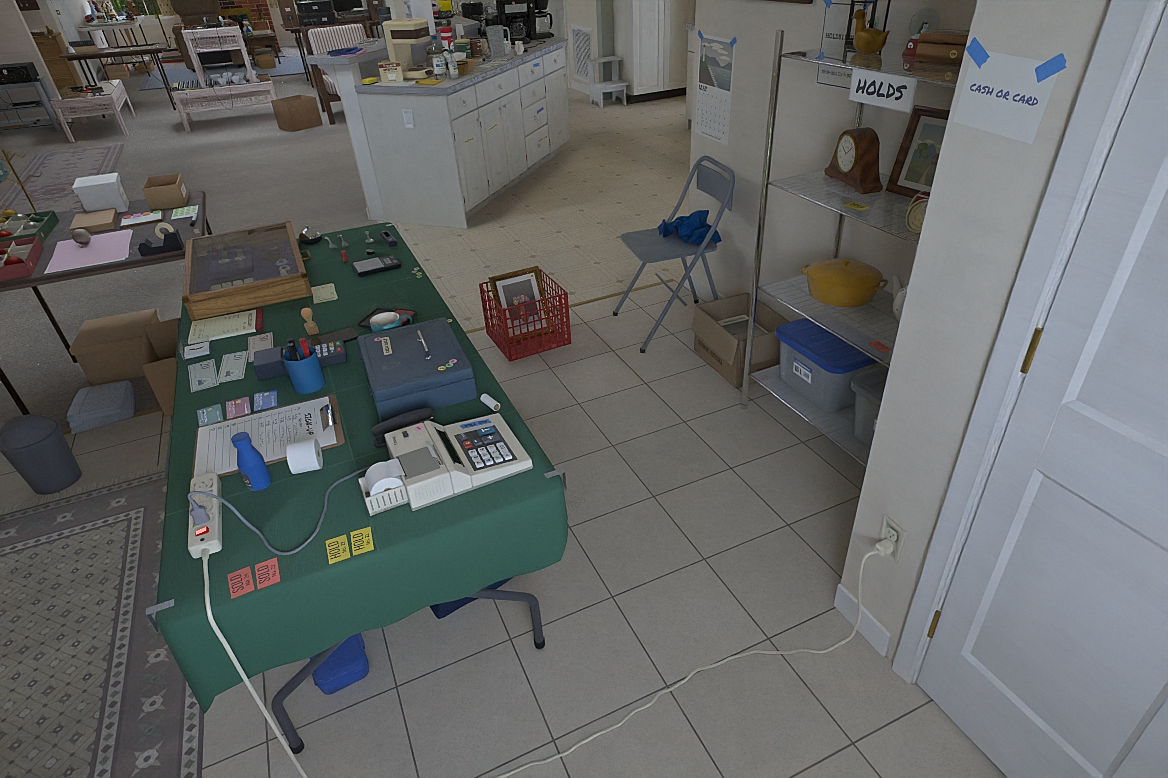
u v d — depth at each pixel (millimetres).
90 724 1850
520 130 5337
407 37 4444
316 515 1393
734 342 2896
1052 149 1131
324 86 7571
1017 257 1234
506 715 1805
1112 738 1344
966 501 1474
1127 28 987
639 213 4893
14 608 2192
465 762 1711
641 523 2354
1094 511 1246
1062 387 1225
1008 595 1465
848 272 2366
